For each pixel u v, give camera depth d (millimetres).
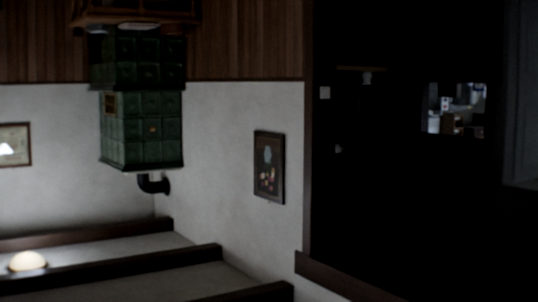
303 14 3455
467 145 5755
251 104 4106
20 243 4786
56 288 3935
